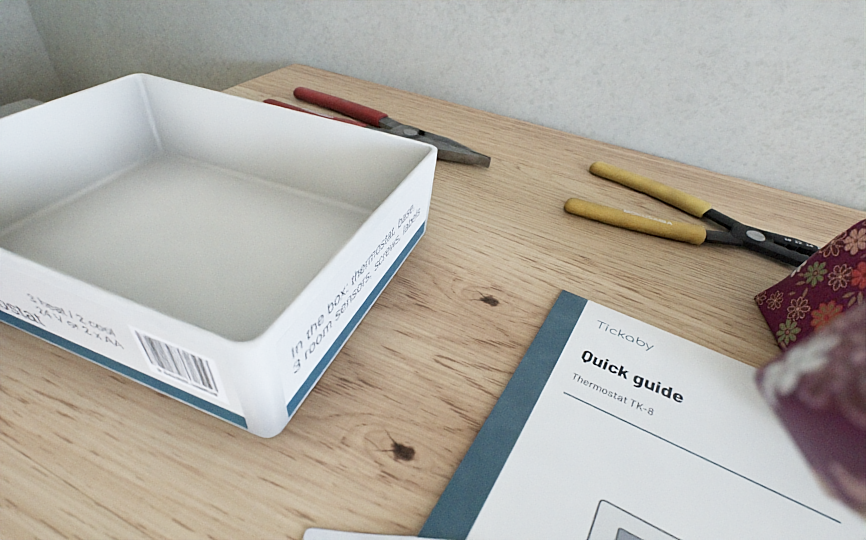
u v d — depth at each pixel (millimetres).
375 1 446
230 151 304
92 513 152
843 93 340
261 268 246
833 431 57
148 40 600
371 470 172
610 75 399
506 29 412
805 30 328
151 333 151
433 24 437
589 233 304
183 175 308
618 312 246
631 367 218
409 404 195
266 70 550
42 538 145
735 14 339
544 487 171
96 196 281
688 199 330
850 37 320
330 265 169
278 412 168
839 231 335
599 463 180
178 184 299
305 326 164
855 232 214
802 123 362
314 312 167
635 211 330
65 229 255
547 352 221
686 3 348
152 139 318
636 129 417
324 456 174
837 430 56
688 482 177
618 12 370
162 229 263
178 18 558
